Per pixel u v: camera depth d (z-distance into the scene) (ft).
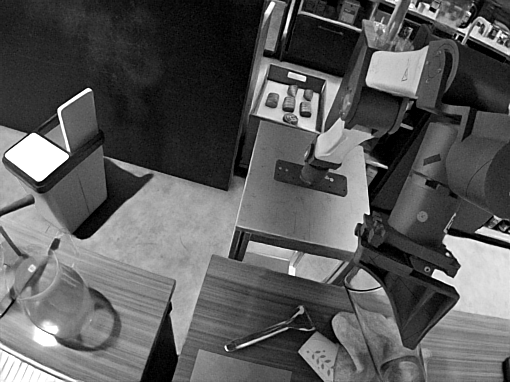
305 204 2.647
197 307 1.994
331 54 9.751
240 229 2.419
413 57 1.088
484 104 0.805
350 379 1.602
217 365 1.779
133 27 4.196
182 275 5.135
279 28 9.408
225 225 5.917
